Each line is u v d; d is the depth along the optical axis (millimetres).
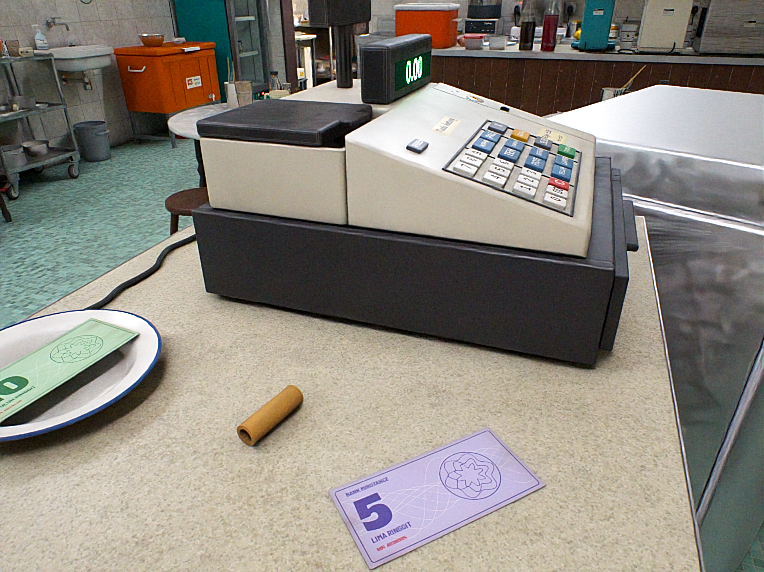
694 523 350
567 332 476
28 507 363
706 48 2821
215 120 520
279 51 5777
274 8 5589
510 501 364
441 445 411
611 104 1246
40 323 529
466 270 482
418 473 387
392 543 337
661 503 364
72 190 3774
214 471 390
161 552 334
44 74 4123
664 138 958
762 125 1046
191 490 375
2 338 507
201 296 614
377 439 417
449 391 466
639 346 524
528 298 474
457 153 509
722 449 1001
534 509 360
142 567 325
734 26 2741
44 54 3713
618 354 513
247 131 506
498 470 388
